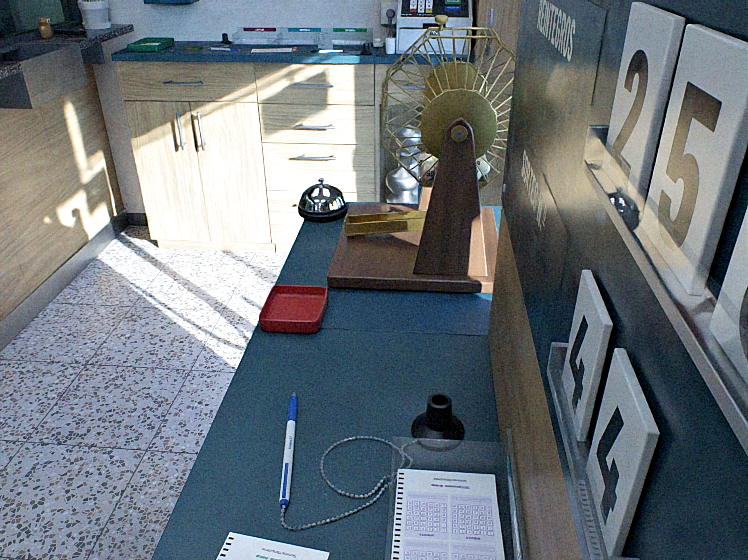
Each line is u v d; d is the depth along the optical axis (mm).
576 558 298
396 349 721
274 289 809
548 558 359
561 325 335
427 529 493
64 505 1726
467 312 788
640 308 214
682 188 169
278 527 508
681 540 172
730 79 144
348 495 534
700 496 162
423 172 829
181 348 2369
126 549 1604
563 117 350
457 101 733
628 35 220
